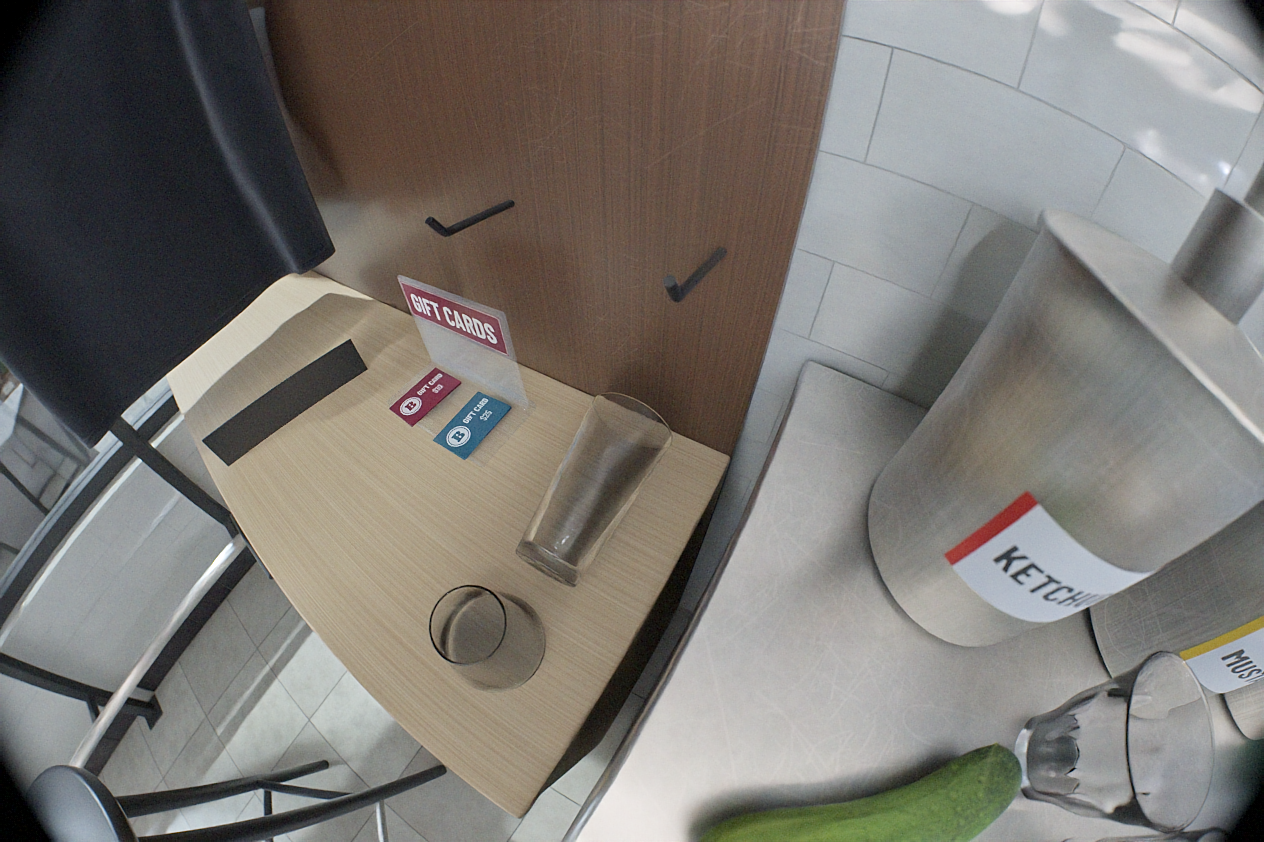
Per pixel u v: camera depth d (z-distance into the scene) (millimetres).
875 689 171
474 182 361
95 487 529
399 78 304
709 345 363
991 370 136
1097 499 90
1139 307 67
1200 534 64
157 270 276
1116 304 73
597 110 258
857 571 217
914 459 193
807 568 220
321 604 321
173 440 699
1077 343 91
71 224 167
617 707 654
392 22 259
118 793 378
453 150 344
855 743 154
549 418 484
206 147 284
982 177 183
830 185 242
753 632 197
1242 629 64
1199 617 91
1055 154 147
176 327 321
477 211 388
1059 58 112
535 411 491
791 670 182
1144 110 96
